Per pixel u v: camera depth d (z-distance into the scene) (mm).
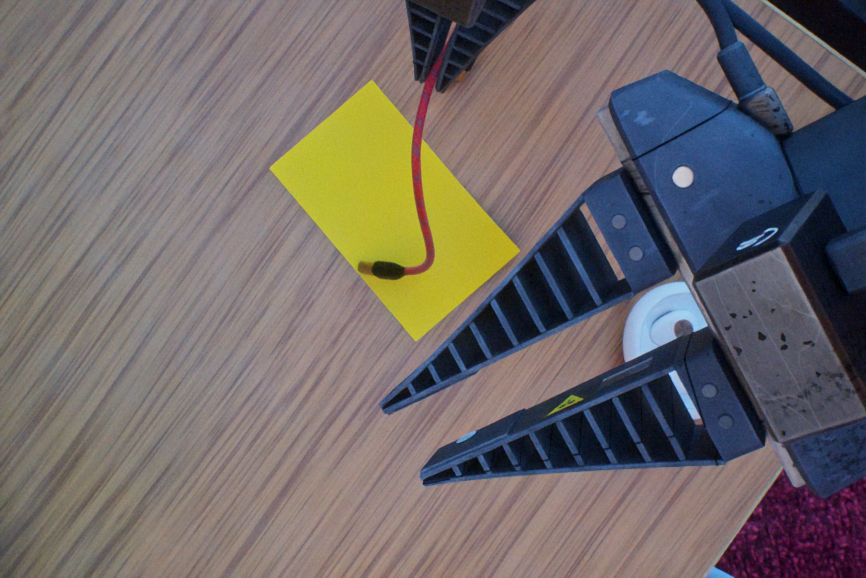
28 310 607
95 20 613
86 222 609
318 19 613
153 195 609
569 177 610
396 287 607
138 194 609
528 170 610
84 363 606
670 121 289
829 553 1332
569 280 330
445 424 605
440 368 341
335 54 612
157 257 608
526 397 605
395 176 609
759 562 1331
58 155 610
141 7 613
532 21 613
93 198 609
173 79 611
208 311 607
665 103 289
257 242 608
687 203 291
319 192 609
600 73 612
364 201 609
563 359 606
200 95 611
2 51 612
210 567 602
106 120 611
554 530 603
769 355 229
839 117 288
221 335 606
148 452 604
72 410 605
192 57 612
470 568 602
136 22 613
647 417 336
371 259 608
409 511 603
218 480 604
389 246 608
